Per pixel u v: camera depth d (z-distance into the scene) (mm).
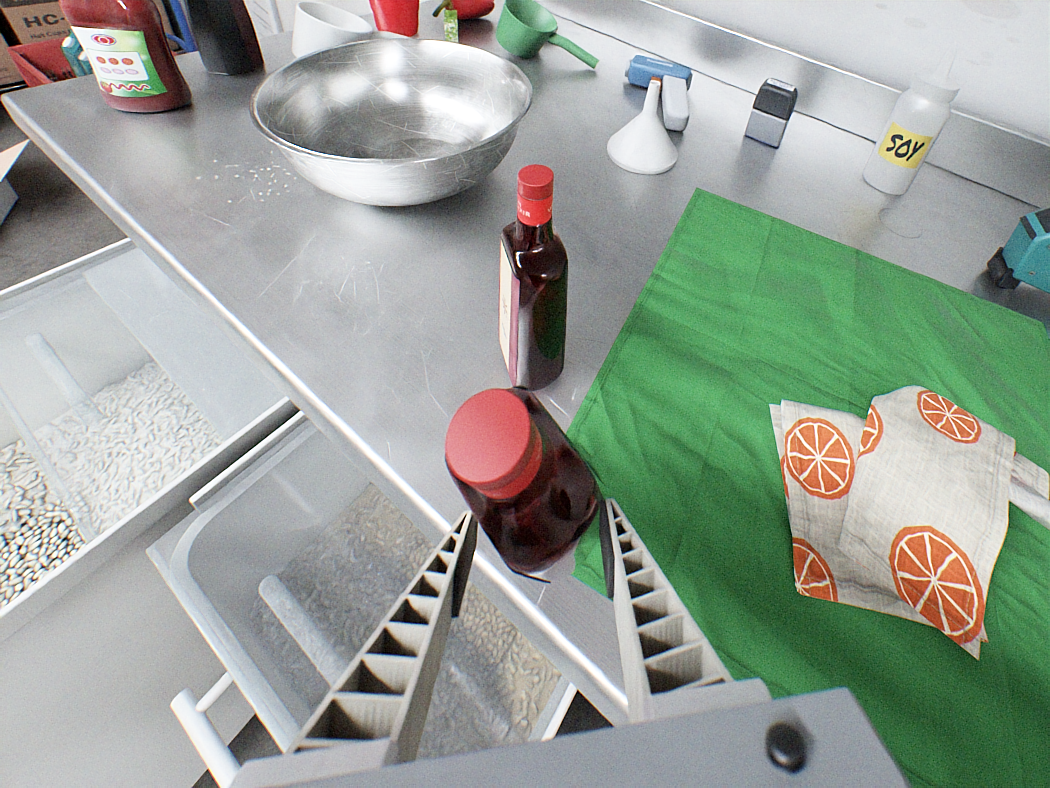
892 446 332
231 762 368
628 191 558
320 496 538
